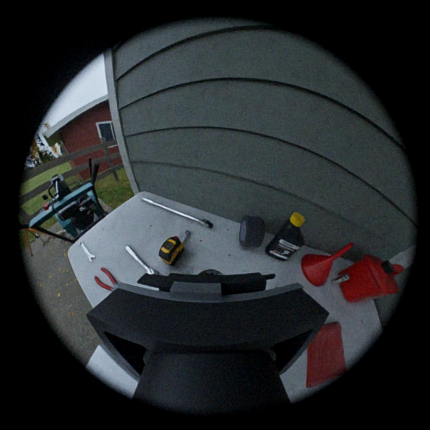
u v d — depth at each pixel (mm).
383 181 117
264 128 218
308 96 124
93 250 261
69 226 667
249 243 322
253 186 350
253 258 347
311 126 165
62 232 696
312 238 373
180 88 199
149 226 400
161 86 193
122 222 391
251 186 353
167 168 433
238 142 274
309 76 89
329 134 153
